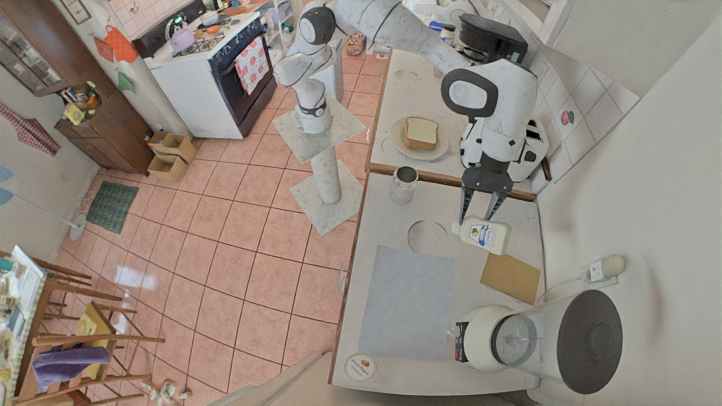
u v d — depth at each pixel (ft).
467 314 1.759
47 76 2.606
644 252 0.901
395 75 3.159
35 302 1.674
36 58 1.877
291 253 5.009
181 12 3.726
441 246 2.095
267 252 4.986
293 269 4.860
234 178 5.785
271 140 6.365
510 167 2.184
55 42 1.781
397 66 3.281
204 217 5.259
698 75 0.480
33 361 0.973
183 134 5.968
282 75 2.366
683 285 0.586
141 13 2.985
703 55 0.421
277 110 6.929
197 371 3.627
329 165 4.248
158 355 3.610
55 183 4.008
